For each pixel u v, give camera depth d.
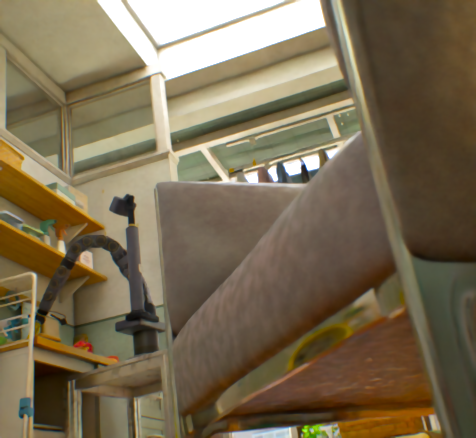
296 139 5.322
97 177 3.804
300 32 3.956
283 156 4.928
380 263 0.494
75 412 2.368
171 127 4.387
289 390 0.888
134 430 2.644
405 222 0.466
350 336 0.553
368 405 1.130
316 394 0.949
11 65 3.719
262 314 0.688
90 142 4.440
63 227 3.359
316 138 5.343
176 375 1.008
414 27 0.556
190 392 0.935
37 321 2.629
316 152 5.463
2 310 2.951
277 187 1.194
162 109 3.859
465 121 0.524
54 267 3.254
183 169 5.528
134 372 2.293
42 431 2.390
